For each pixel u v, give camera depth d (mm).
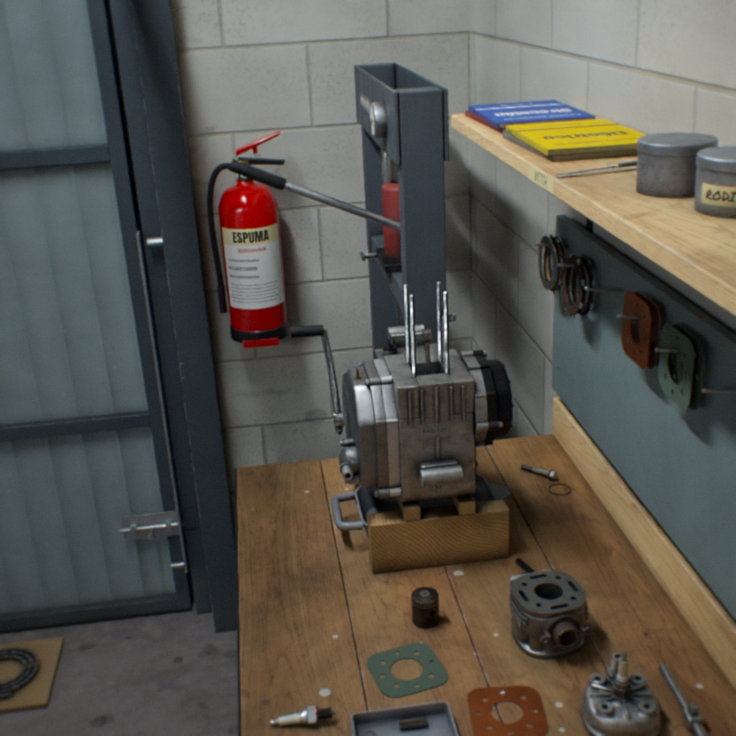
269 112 2376
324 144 2423
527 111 1526
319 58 2345
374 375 1468
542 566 1513
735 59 1122
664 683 1256
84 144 2400
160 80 2220
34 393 2623
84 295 2541
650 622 1372
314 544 1603
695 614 1334
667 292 1314
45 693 2576
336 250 2530
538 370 2059
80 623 2871
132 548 2842
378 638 1370
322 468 1849
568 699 1238
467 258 2587
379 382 1447
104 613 2872
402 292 1959
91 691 2601
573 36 1649
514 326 2220
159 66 2208
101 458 2722
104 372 2626
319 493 1760
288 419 2692
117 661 2711
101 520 2792
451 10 2344
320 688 1280
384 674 1297
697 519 1275
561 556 1535
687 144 982
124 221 2449
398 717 1212
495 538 1521
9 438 2626
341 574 1538
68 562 2829
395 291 2054
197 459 2590
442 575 1504
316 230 2503
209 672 2648
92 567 2848
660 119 1338
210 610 2892
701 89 1211
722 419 1177
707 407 1214
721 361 1165
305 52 2335
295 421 2698
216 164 2406
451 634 1370
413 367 1438
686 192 999
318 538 1620
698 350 1179
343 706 1246
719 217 922
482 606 1426
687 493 1298
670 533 1368
